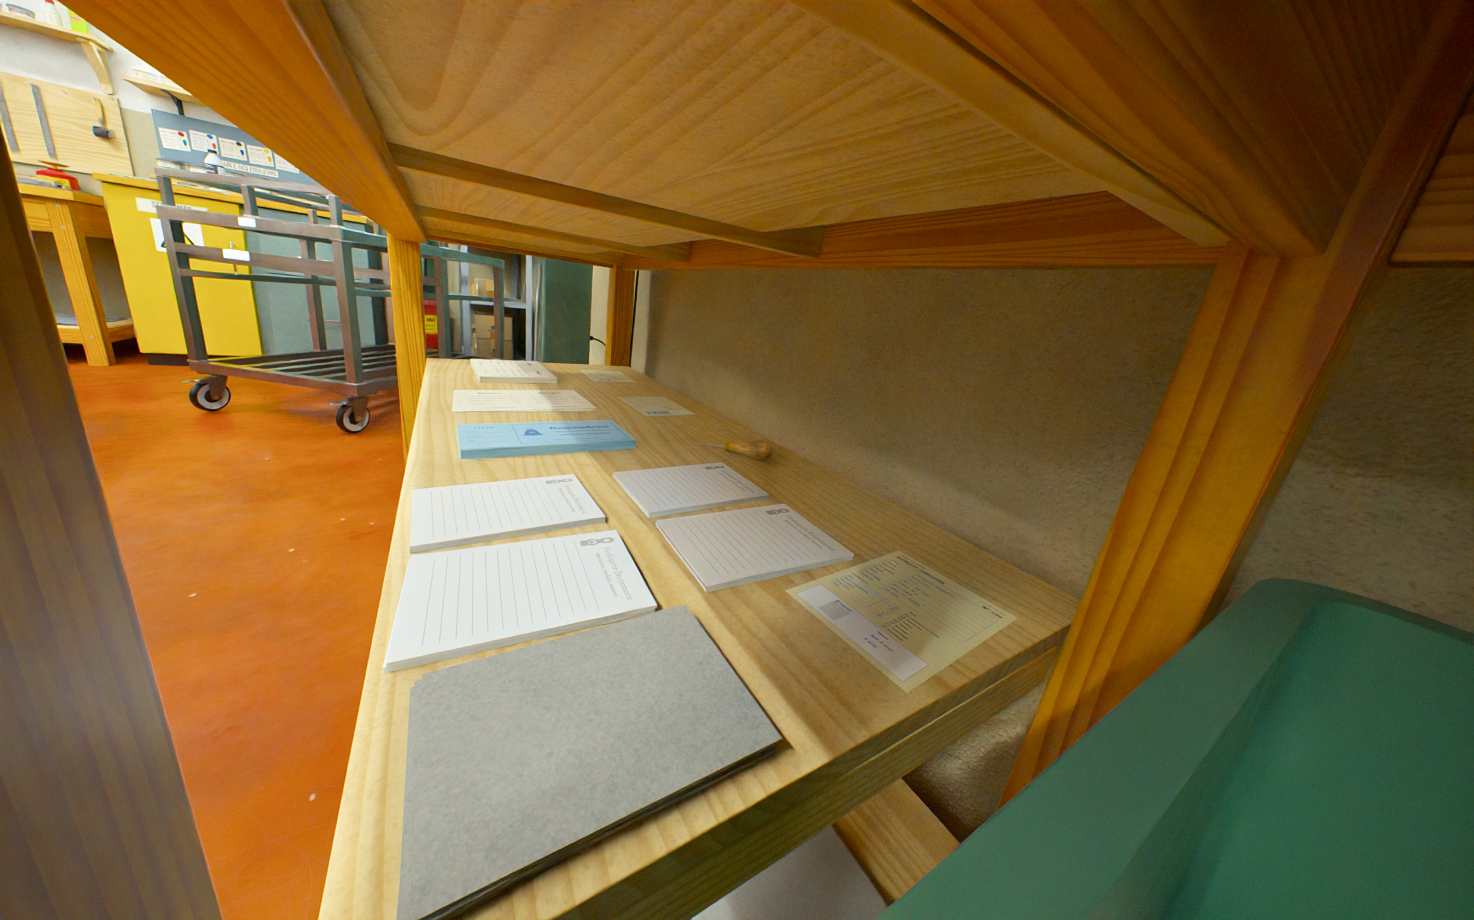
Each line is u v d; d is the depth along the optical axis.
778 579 0.355
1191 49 0.110
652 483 0.493
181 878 0.080
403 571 0.309
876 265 0.503
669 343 1.229
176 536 1.034
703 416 0.839
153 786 0.074
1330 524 0.312
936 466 0.565
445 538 0.343
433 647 0.243
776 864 0.430
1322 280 0.237
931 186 0.273
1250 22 0.121
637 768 0.192
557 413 0.737
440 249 2.037
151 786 0.073
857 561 0.396
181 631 0.786
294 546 1.051
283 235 1.997
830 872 0.429
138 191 2.138
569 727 0.206
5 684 0.051
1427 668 0.205
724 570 0.348
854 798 0.241
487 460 0.513
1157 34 0.101
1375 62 0.184
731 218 0.449
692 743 0.205
